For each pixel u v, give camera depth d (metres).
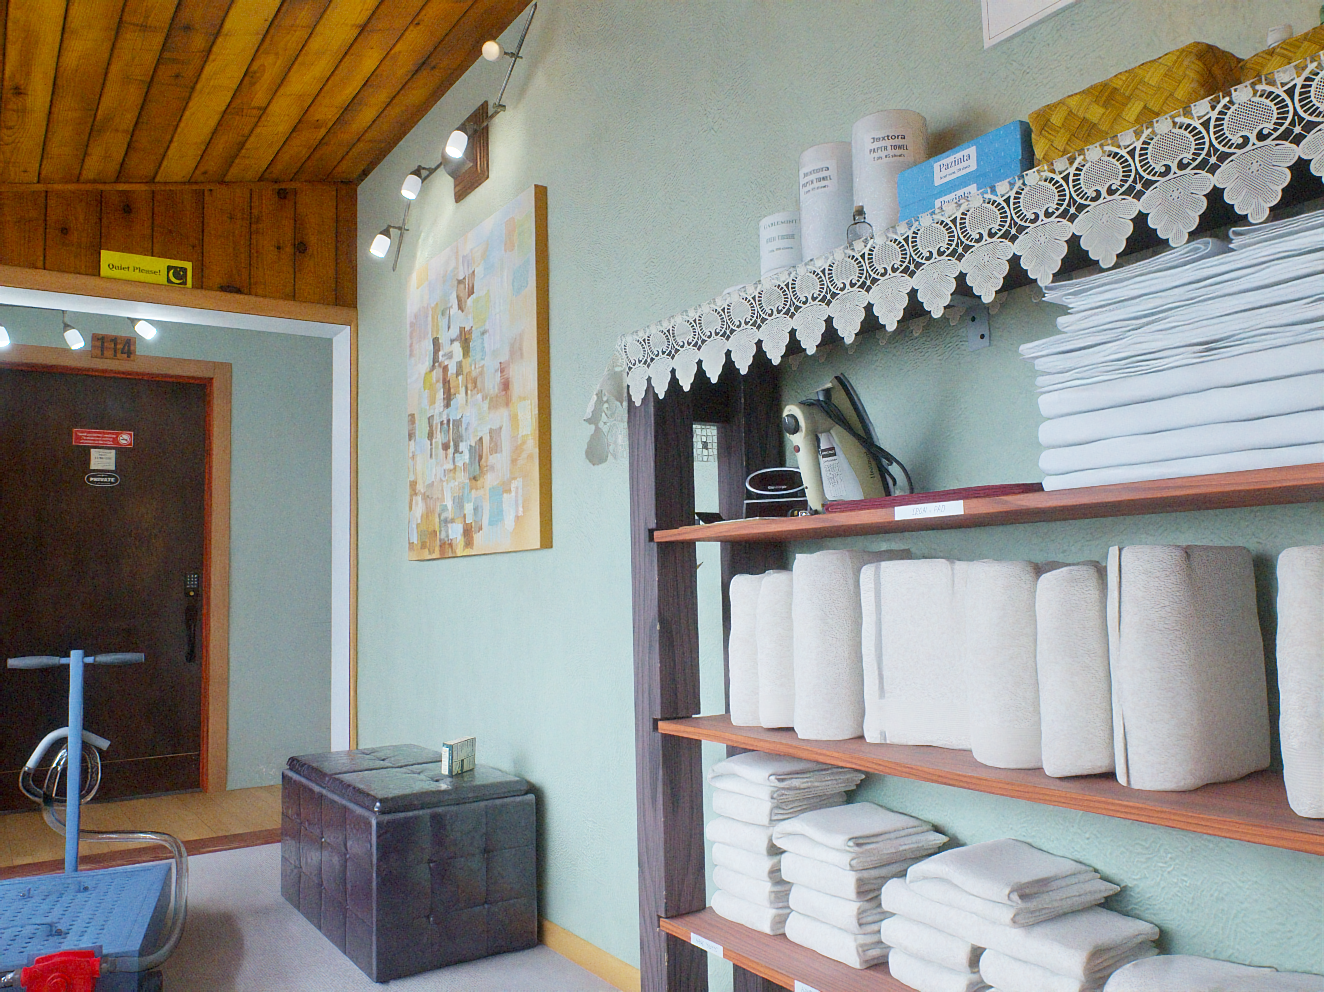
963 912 1.417
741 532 1.679
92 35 2.847
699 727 1.767
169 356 5.211
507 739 3.086
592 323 2.735
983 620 1.341
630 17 2.619
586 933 2.665
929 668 1.500
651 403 1.905
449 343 3.449
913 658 1.517
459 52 3.403
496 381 3.129
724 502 2.056
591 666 2.684
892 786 1.804
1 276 3.717
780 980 1.567
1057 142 1.233
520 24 3.159
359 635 4.274
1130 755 1.171
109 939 2.406
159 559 5.190
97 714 4.982
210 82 3.269
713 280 2.289
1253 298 1.041
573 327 2.819
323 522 5.552
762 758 1.864
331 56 3.252
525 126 3.109
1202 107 1.036
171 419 5.278
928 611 1.504
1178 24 1.412
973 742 1.353
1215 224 1.326
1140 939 1.339
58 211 3.848
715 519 1.847
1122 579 1.196
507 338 3.073
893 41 1.856
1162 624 1.165
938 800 1.719
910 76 1.819
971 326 1.685
